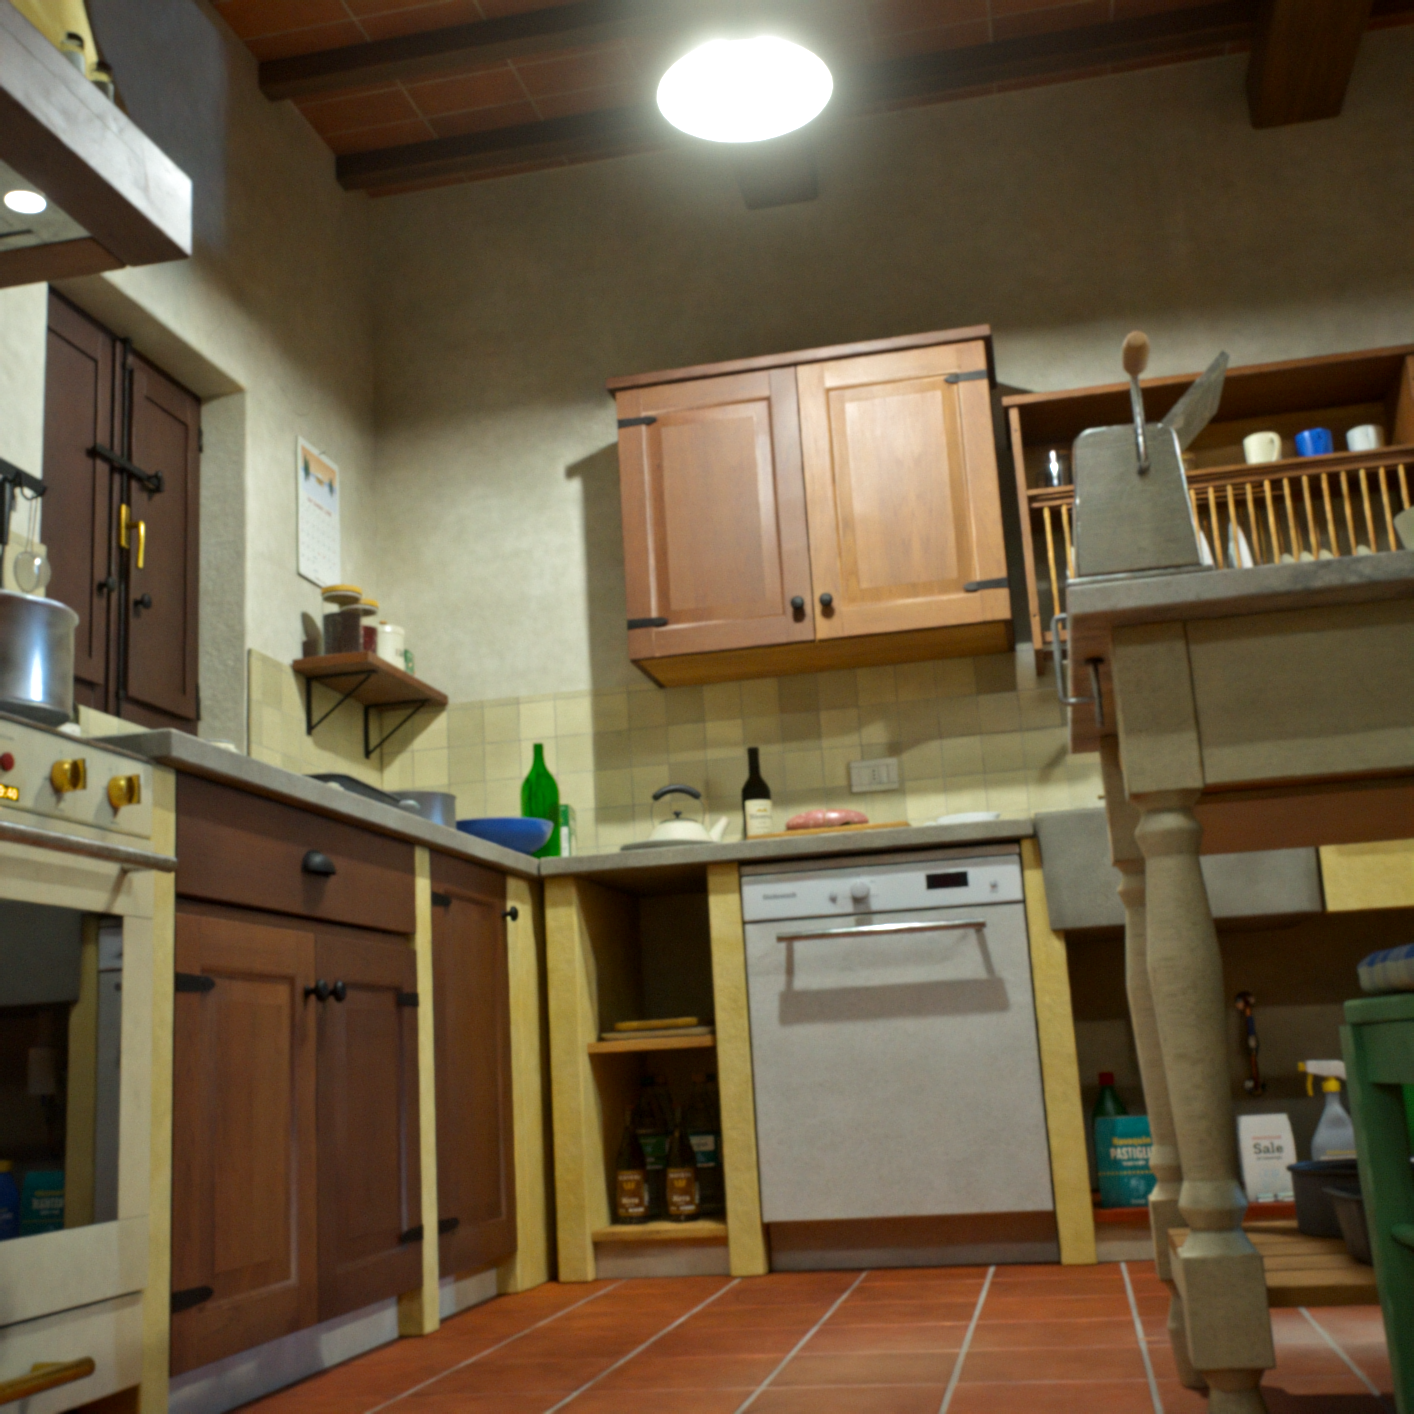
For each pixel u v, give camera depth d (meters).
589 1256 3.525
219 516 3.891
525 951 3.642
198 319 3.730
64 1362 1.805
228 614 3.835
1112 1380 2.165
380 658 4.025
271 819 2.511
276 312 4.139
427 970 3.068
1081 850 3.451
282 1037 2.478
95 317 3.535
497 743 4.425
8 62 2.025
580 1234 3.533
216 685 3.805
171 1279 2.113
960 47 4.288
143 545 3.471
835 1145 3.458
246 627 3.821
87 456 3.398
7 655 2.006
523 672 4.460
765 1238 3.505
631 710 4.365
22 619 2.028
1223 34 4.177
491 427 4.625
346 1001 2.717
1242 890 3.371
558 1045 3.625
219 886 2.334
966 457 3.970
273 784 2.462
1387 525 4.064
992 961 3.466
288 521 4.086
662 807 4.295
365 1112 2.740
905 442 4.009
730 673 4.237
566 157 4.692
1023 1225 3.430
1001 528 3.916
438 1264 2.984
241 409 3.936
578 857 3.669
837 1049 3.496
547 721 4.408
